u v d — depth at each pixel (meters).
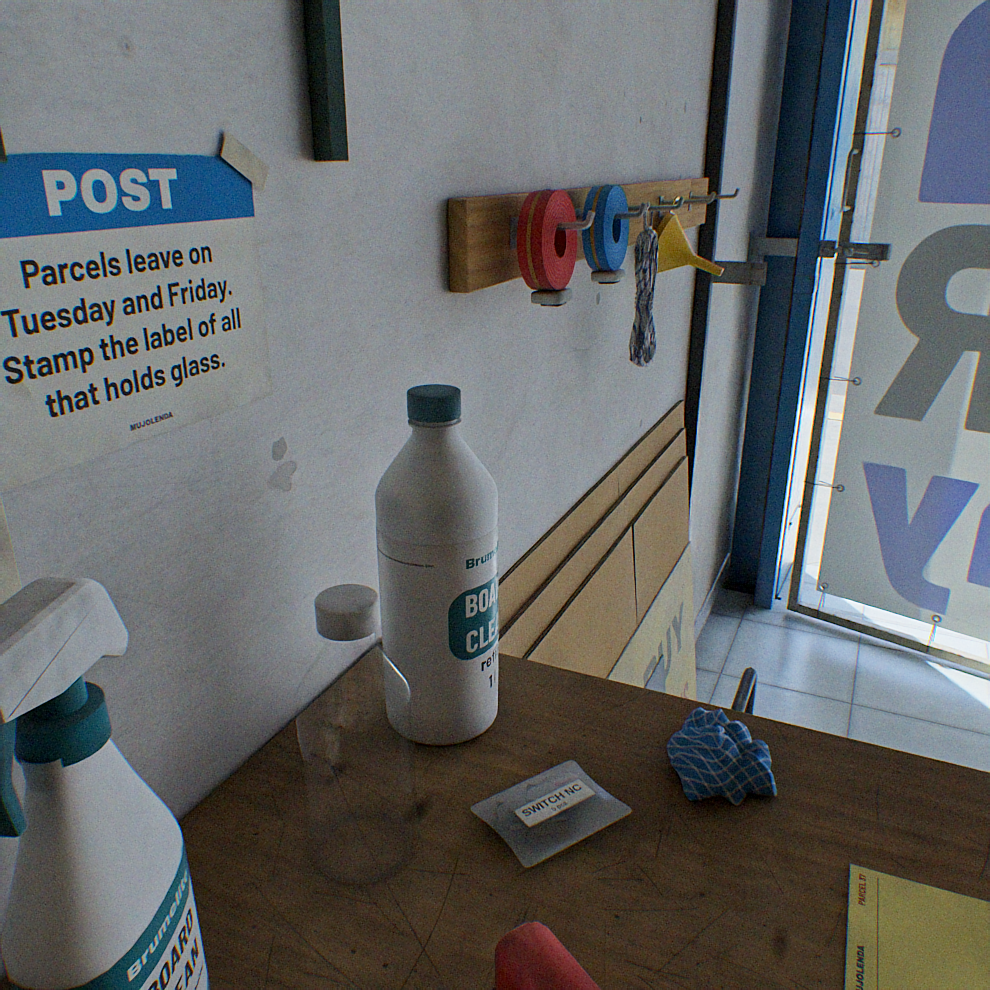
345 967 0.448
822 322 2.512
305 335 0.598
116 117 0.431
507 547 1.006
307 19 0.544
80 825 0.322
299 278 0.582
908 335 2.136
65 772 0.317
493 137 0.812
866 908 0.482
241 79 0.505
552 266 0.809
